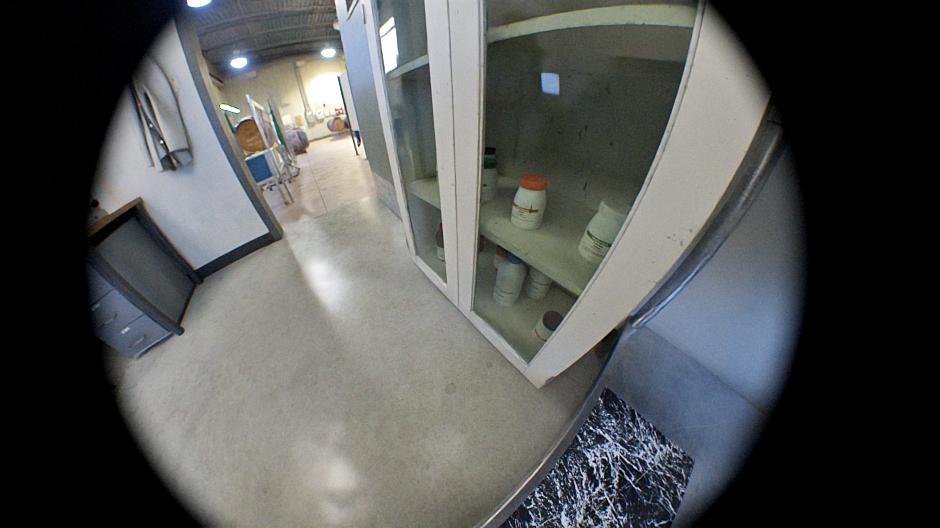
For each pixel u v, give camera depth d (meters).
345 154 3.959
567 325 0.293
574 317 0.274
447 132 0.326
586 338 0.268
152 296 0.581
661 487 0.171
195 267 0.972
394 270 1.003
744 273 0.215
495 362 0.623
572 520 0.181
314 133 9.111
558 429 0.443
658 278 0.155
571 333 0.292
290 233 1.407
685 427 0.231
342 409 0.520
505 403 0.521
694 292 0.322
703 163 0.091
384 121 0.507
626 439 0.258
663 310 0.404
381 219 1.433
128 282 0.446
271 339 0.705
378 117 0.938
